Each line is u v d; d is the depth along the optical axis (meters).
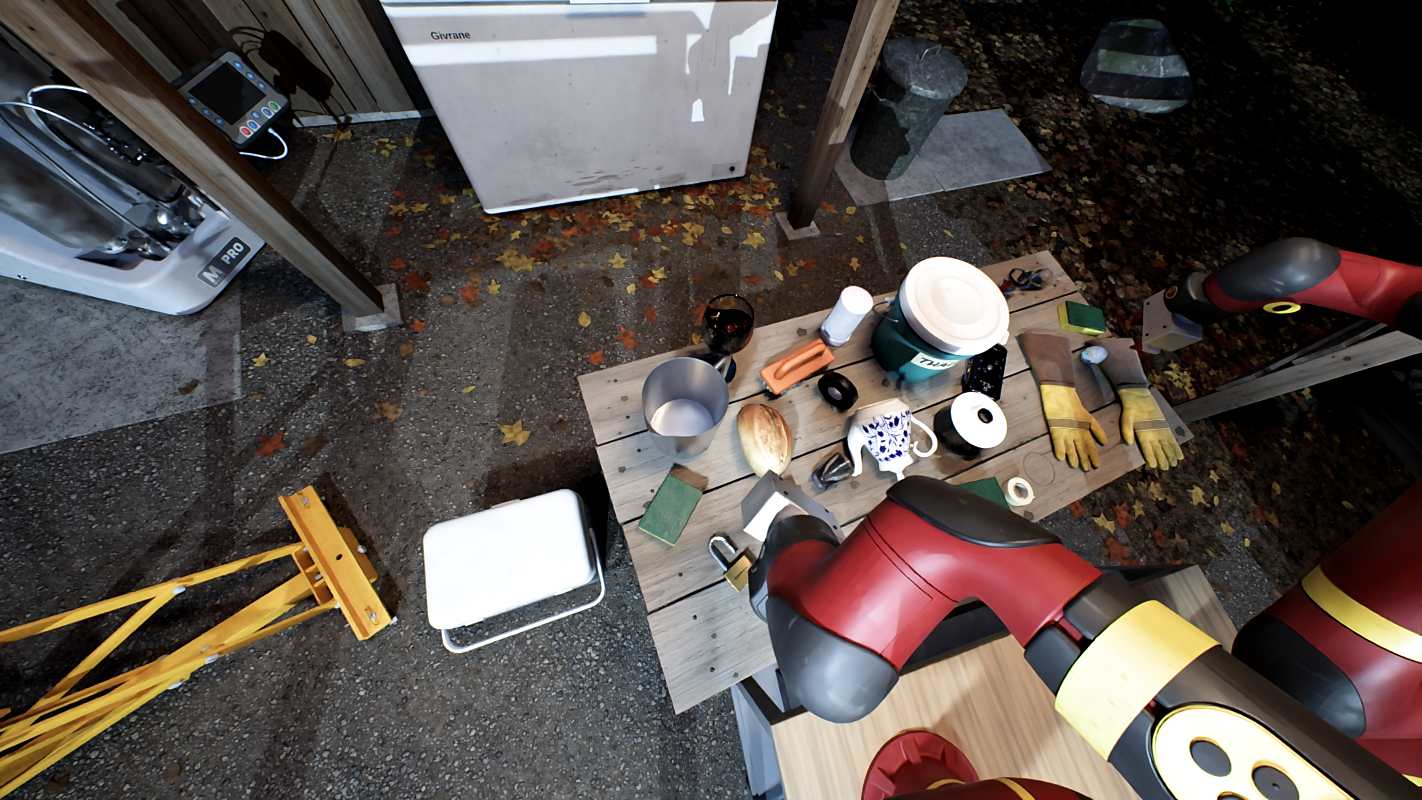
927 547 0.288
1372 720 0.481
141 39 1.515
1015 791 0.425
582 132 1.692
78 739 0.951
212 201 1.394
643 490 0.771
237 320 1.533
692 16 1.483
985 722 0.741
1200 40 4.066
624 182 1.969
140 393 1.390
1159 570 0.985
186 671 0.983
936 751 0.703
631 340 1.767
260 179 1.138
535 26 1.341
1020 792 0.423
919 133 2.166
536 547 1.111
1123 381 1.050
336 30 1.681
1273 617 0.537
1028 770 0.723
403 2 1.184
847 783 0.673
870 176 2.423
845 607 0.304
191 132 0.957
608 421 0.810
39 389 1.346
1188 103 3.261
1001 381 0.974
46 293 1.460
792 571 0.371
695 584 0.724
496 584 1.063
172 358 1.447
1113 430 1.010
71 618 0.903
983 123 2.846
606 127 1.711
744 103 1.850
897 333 0.871
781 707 1.223
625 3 1.381
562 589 1.103
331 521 1.256
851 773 0.679
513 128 1.580
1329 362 1.574
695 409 0.848
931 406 0.982
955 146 2.688
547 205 1.966
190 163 1.003
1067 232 2.553
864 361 0.966
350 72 1.807
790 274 2.052
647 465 0.790
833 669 0.293
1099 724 0.215
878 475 0.861
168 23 1.507
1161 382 2.190
